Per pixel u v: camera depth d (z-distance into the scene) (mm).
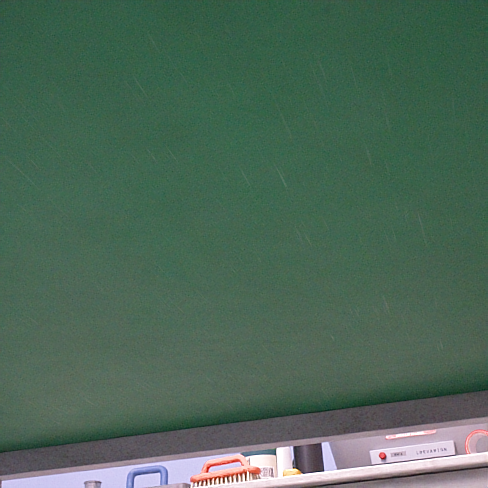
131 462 1595
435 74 657
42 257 906
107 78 641
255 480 1886
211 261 936
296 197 818
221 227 865
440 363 1299
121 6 573
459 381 1388
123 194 796
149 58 623
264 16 589
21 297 997
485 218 877
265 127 709
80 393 1344
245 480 1968
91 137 710
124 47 610
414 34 613
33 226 843
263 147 736
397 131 725
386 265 968
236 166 762
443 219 874
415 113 702
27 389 1312
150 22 588
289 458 2109
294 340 1175
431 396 1459
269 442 1515
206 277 973
